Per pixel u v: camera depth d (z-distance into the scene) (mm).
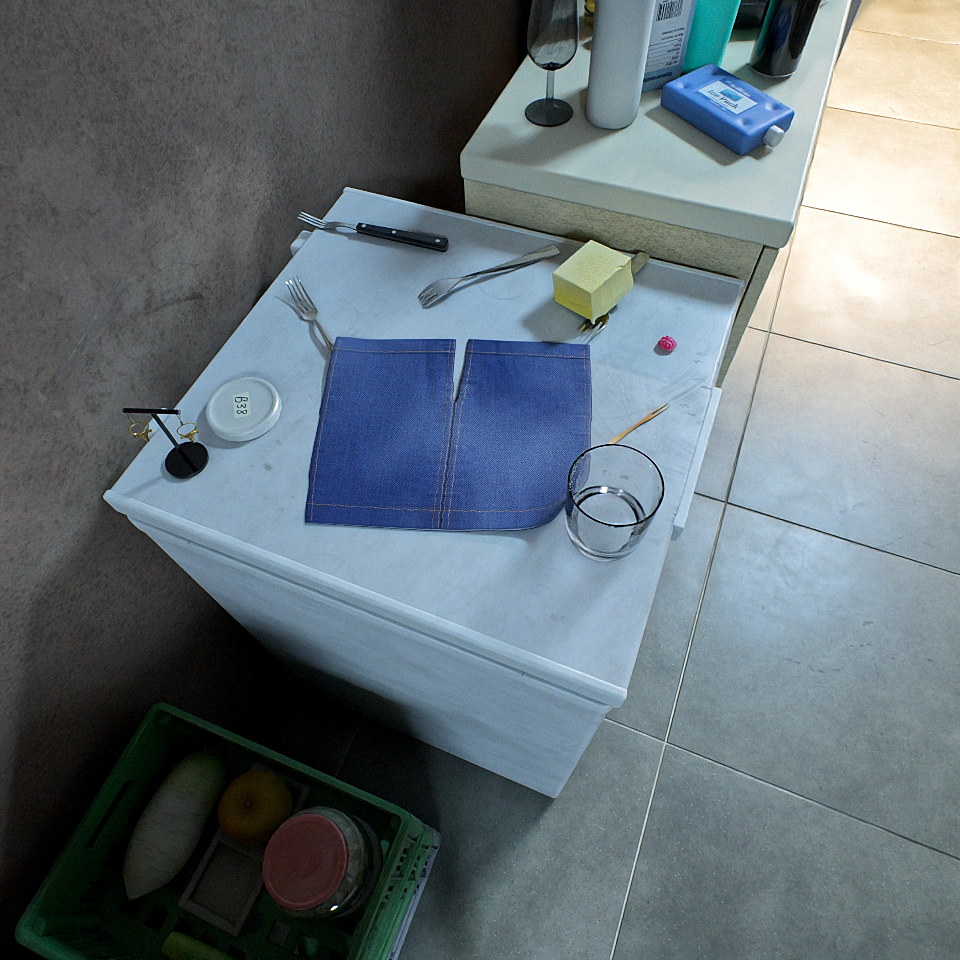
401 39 1106
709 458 1710
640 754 1354
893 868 1236
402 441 726
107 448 783
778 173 818
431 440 725
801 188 803
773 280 2028
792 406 1784
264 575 705
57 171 621
